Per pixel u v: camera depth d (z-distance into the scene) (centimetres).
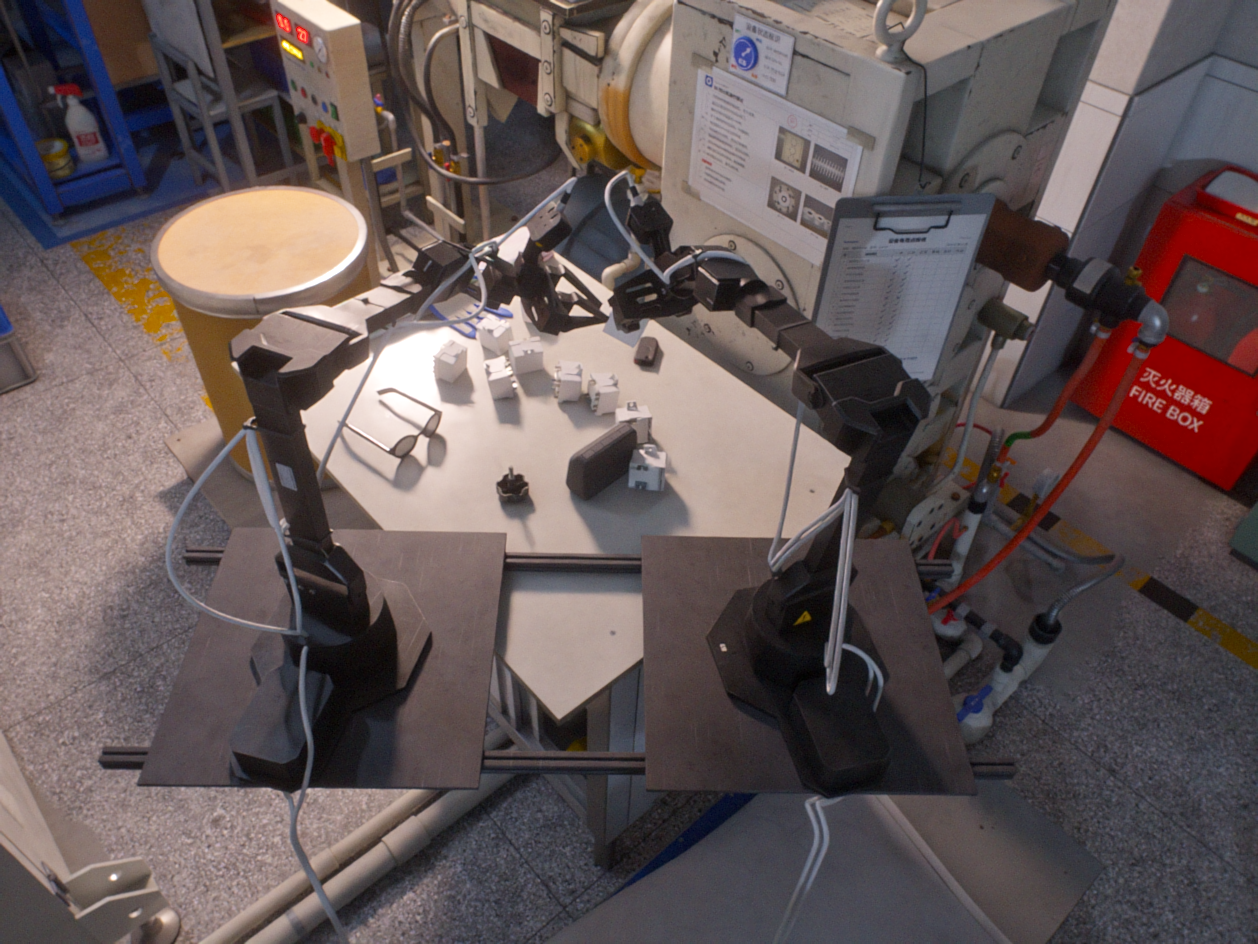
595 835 166.4
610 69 176.6
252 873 173.0
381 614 114.2
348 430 150.9
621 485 144.5
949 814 174.9
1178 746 197.4
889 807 172.3
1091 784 190.8
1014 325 176.5
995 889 165.6
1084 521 240.8
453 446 149.2
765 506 142.5
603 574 132.5
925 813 174.9
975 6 134.7
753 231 150.8
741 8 132.4
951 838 171.7
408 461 146.5
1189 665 211.5
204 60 293.5
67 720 193.0
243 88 315.9
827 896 149.6
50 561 220.8
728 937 143.8
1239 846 182.9
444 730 112.1
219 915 167.8
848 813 166.2
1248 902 175.6
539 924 168.5
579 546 135.8
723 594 127.4
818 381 89.1
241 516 215.3
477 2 194.9
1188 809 187.8
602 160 193.6
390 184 313.8
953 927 156.2
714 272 105.0
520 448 149.4
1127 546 235.4
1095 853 181.0
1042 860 169.5
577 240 233.6
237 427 209.0
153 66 330.9
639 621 127.1
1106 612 221.0
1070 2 137.0
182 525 229.7
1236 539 225.9
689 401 158.5
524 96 200.4
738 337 164.7
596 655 123.2
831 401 88.0
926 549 218.0
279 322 93.7
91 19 310.6
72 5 286.0
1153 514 243.3
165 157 352.9
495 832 179.8
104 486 237.7
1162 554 234.0
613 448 139.0
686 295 119.2
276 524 101.0
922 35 126.6
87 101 340.0
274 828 178.9
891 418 89.0
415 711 113.7
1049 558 206.3
